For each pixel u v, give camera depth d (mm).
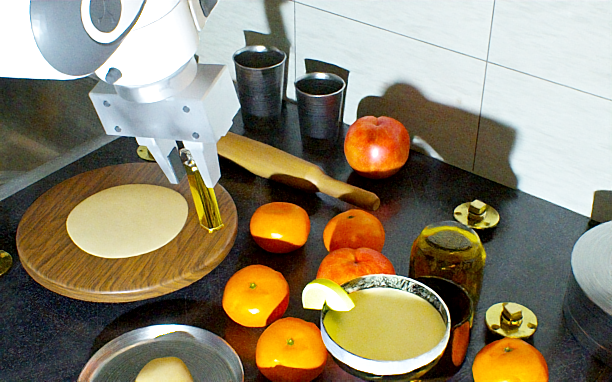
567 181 1089
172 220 1017
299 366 836
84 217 1021
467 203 1090
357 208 1105
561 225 1076
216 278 994
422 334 732
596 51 987
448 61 1119
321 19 1220
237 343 910
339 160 1196
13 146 1575
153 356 892
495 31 1056
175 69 690
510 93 1083
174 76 705
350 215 1013
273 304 907
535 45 1031
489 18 1053
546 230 1068
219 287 982
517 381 812
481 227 1050
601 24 969
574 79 1020
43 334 921
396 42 1157
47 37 555
